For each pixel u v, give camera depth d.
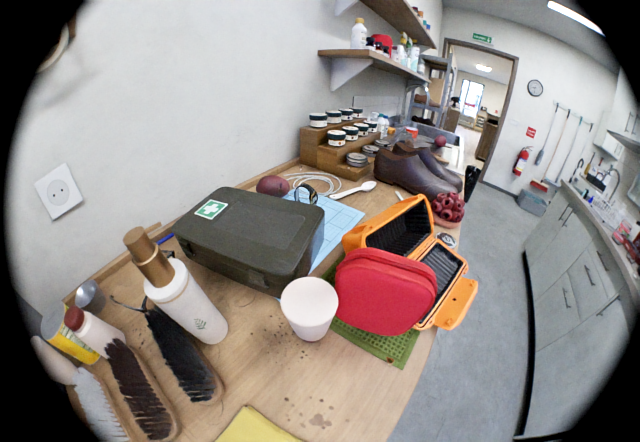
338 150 0.627
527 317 0.993
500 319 1.030
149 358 0.185
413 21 0.724
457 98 4.719
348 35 0.650
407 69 0.813
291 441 0.135
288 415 0.169
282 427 0.155
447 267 0.361
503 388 0.641
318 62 0.605
